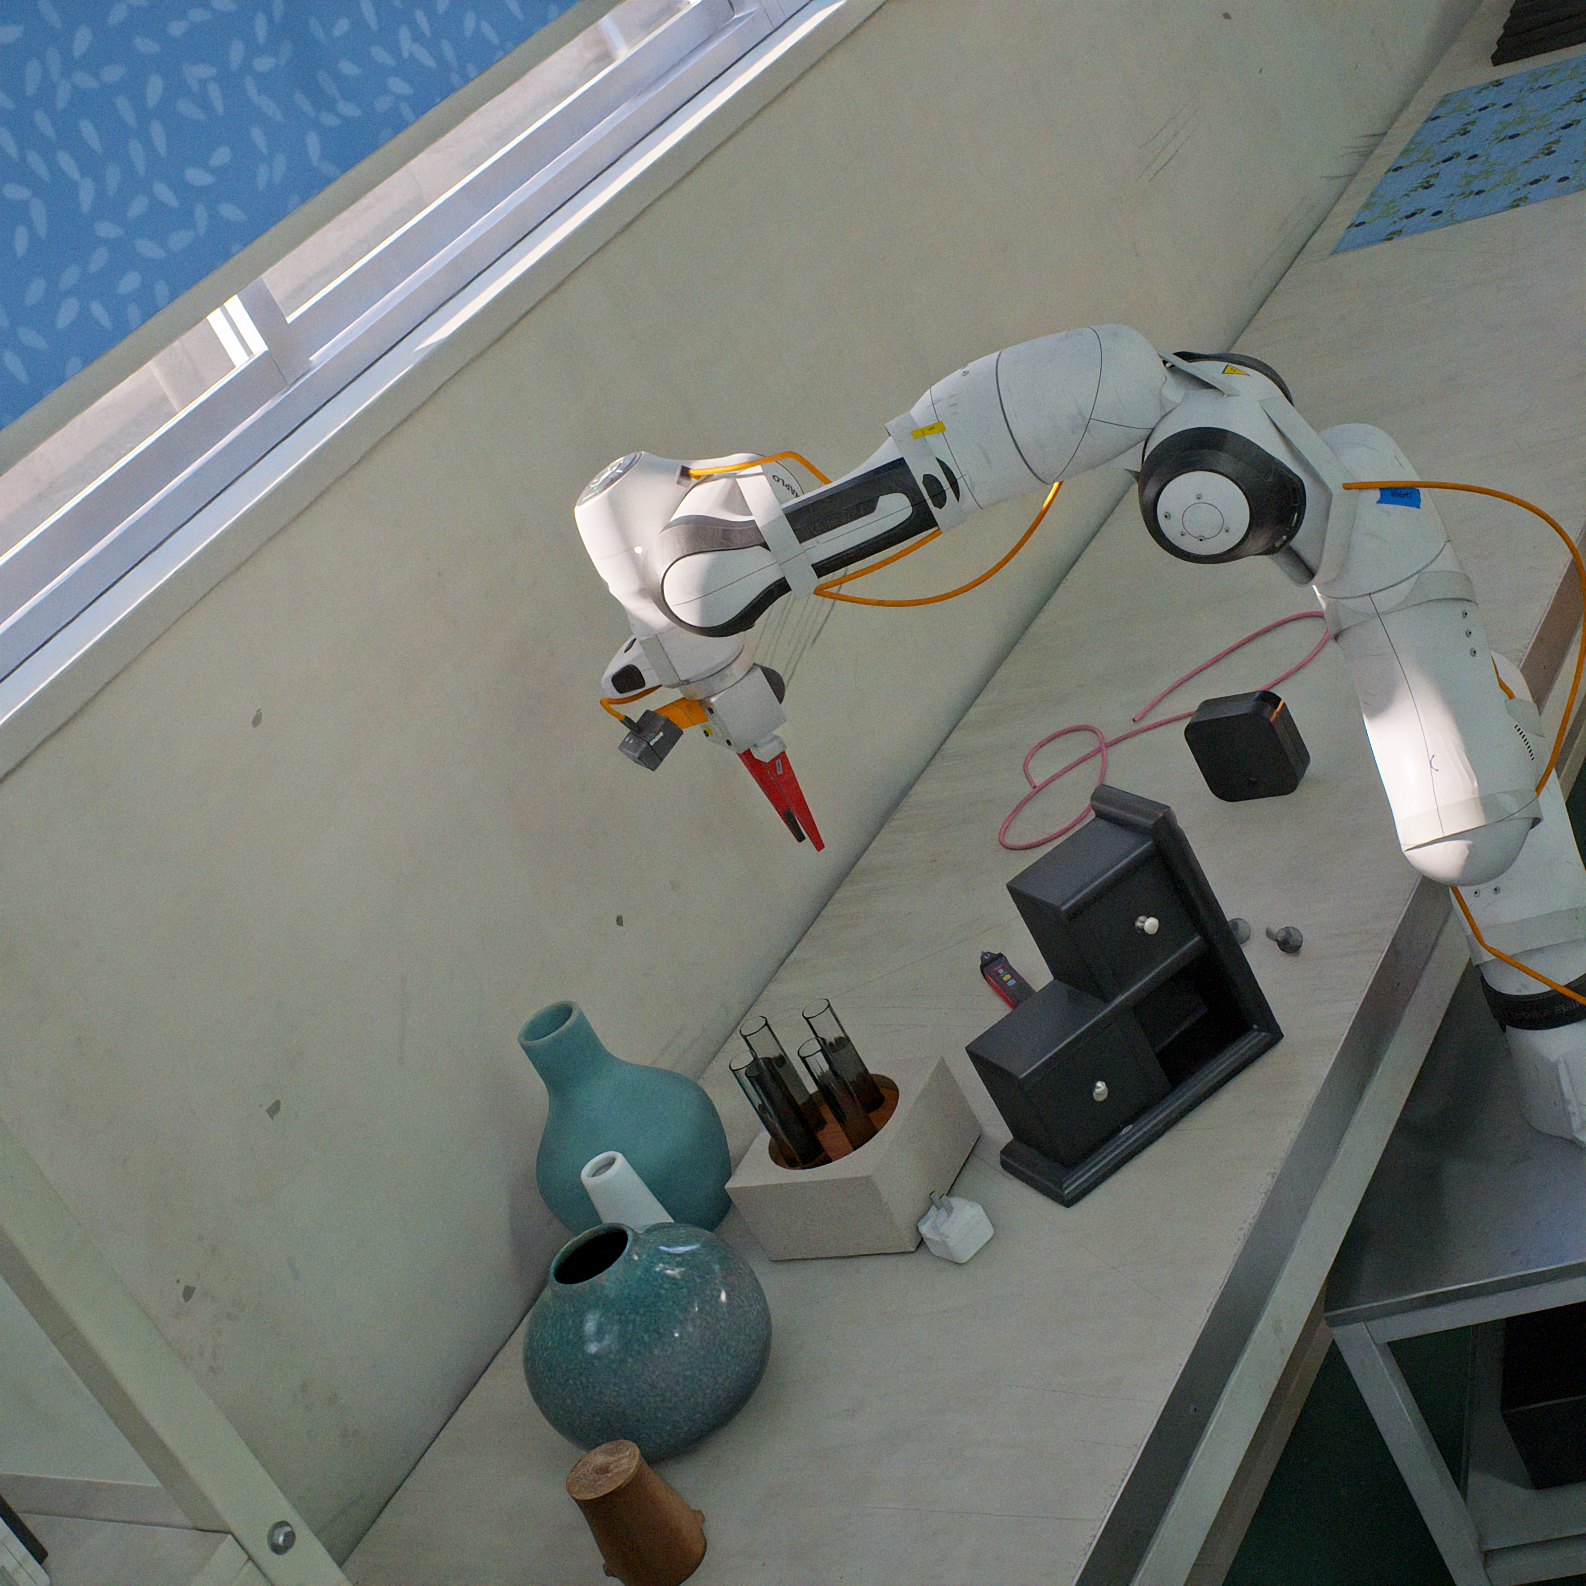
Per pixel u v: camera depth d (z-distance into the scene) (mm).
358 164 2368
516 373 2580
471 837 2452
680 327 2783
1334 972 2216
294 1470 2191
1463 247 3525
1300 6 4053
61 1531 1184
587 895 2561
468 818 2452
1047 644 3059
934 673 3055
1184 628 2923
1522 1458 2287
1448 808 2009
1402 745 2043
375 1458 2261
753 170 2917
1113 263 3496
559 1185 2285
